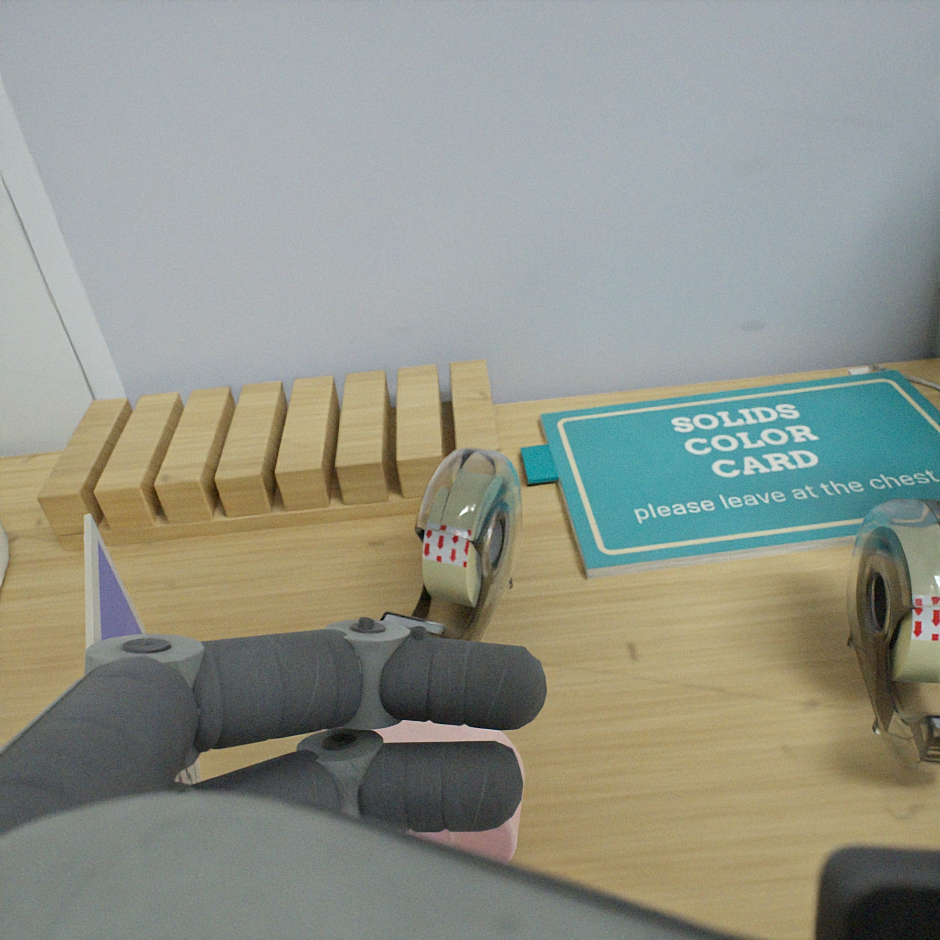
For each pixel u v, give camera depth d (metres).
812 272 0.469
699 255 0.459
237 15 0.377
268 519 0.419
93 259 0.442
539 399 0.510
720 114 0.415
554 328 0.482
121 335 0.470
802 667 0.325
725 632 0.343
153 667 0.108
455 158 0.421
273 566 0.401
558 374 0.500
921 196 0.446
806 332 0.492
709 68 0.402
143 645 0.117
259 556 0.407
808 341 0.496
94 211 0.427
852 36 0.396
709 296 0.475
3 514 0.455
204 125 0.405
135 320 0.465
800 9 0.388
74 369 0.481
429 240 0.446
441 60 0.393
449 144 0.417
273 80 0.395
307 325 0.472
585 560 0.375
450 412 0.478
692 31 0.391
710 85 0.406
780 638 0.338
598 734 0.309
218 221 0.434
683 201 0.440
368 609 0.372
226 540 0.420
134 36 0.380
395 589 0.380
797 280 0.472
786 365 0.505
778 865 0.265
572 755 0.303
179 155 0.413
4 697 0.350
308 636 0.130
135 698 0.097
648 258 0.459
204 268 0.449
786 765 0.292
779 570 0.368
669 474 0.420
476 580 0.332
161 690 0.104
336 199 0.430
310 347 0.481
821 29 0.394
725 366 0.503
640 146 0.422
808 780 0.287
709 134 0.420
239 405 0.455
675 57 0.398
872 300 0.482
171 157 0.413
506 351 0.489
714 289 0.472
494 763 0.128
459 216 0.439
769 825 0.276
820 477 0.407
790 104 0.414
